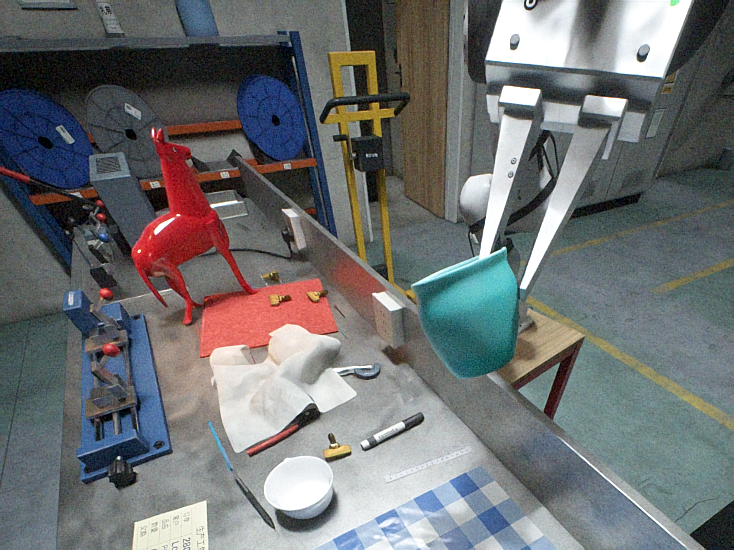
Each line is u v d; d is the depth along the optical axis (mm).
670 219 3813
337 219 3172
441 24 2834
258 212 1440
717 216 3865
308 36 2352
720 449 1761
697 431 1840
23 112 1847
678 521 1509
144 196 1091
